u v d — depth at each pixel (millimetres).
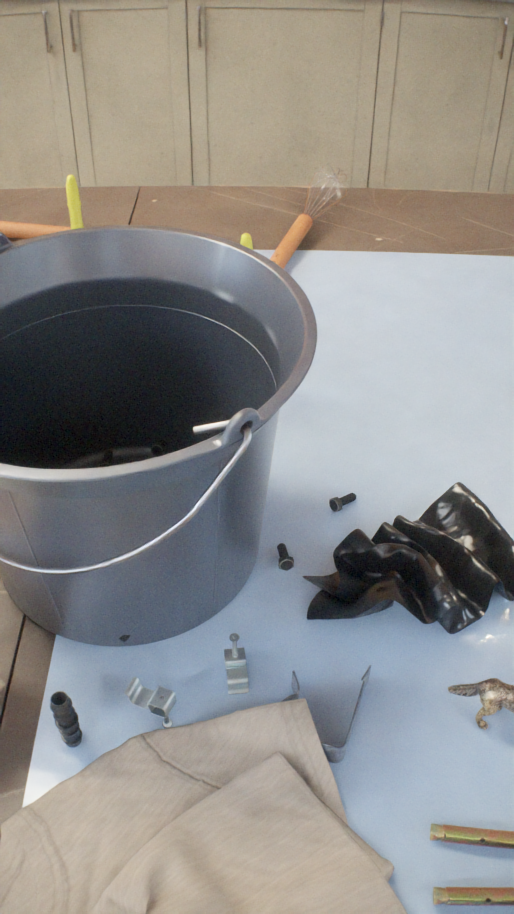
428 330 984
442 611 637
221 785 569
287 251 1074
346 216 1203
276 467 807
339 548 695
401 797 565
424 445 833
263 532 746
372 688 630
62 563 566
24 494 512
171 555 576
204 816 545
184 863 511
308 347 561
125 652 651
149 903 490
